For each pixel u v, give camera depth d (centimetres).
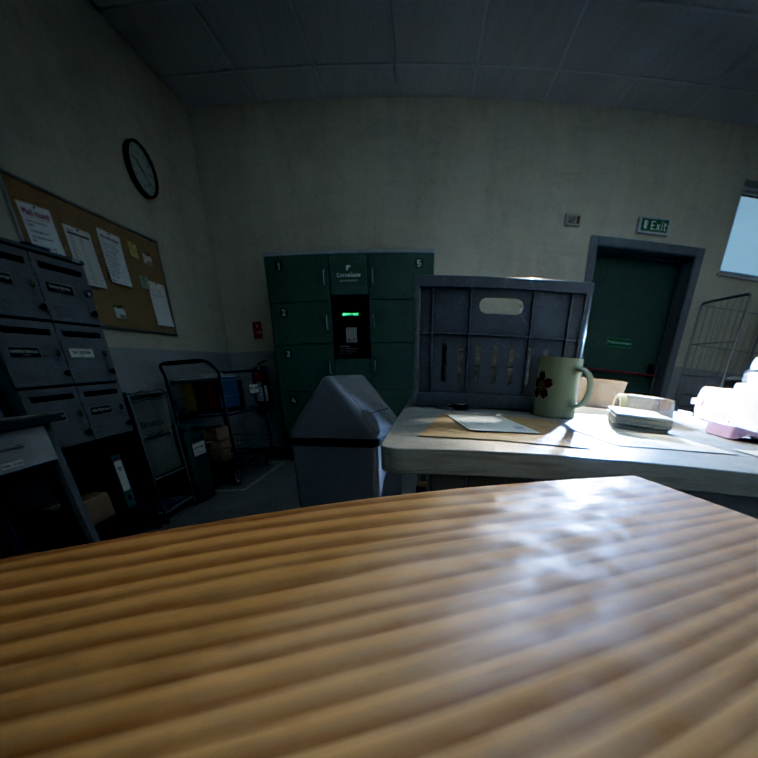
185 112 251.2
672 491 29.0
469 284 72.6
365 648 11.8
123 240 211.5
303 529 19.9
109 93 185.4
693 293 317.0
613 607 13.9
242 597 14.2
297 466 147.0
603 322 354.2
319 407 131.5
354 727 9.3
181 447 243.5
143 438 209.3
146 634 12.2
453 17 183.0
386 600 14.1
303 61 214.6
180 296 276.6
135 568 16.3
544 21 182.2
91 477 196.8
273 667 11.0
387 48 205.7
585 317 74.1
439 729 9.2
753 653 11.6
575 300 73.2
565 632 12.6
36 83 146.5
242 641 12.0
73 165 171.9
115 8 168.8
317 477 147.6
